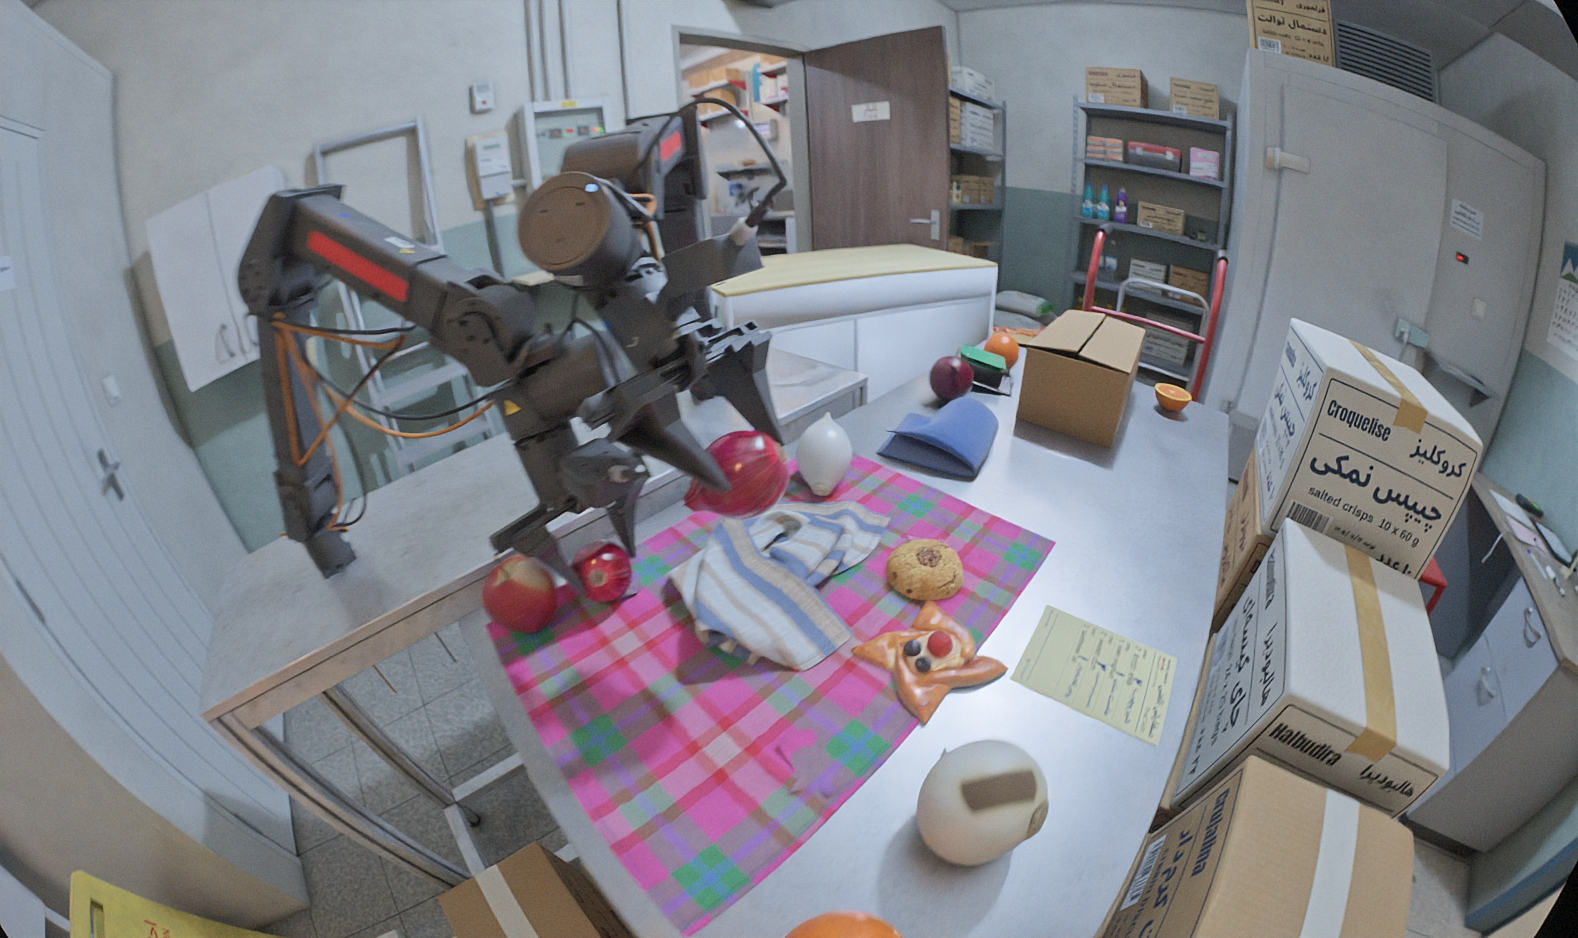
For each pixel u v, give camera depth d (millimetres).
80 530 352
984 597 449
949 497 594
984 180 3419
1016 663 378
